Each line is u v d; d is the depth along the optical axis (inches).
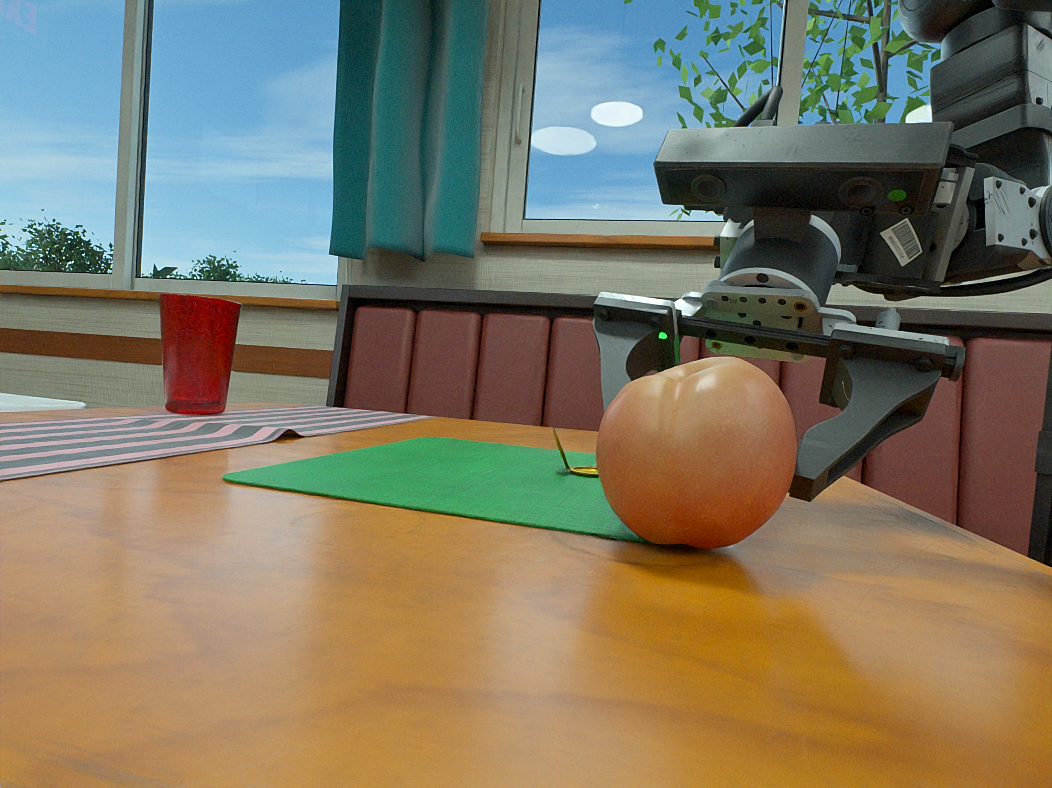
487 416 47.08
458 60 45.03
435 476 13.61
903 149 9.25
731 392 7.94
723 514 7.96
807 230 11.44
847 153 9.63
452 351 48.24
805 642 6.00
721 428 7.74
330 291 58.62
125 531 7.97
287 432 19.02
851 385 9.52
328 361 55.10
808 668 5.42
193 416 22.87
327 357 55.11
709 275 47.36
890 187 9.55
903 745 4.29
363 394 49.61
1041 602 7.85
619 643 5.65
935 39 18.03
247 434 18.11
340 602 6.13
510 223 53.01
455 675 4.82
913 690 5.14
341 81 50.13
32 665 4.49
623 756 3.93
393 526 9.25
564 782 3.63
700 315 12.23
